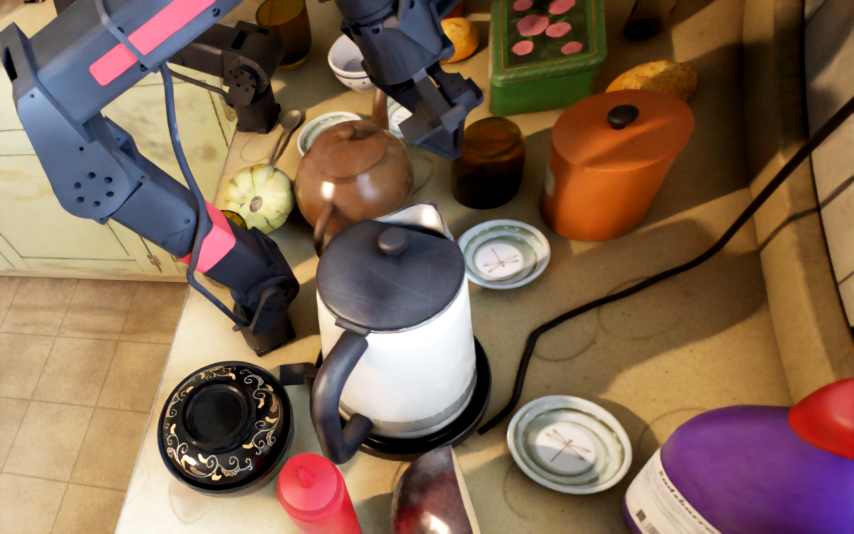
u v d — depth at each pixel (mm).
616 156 642
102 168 478
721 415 438
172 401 686
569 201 696
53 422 1921
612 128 656
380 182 735
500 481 629
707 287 672
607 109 672
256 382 665
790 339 611
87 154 465
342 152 738
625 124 640
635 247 714
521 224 742
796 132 679
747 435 410
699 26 840
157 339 1969
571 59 786
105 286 2145
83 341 2050
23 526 1773
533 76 799
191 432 650
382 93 803
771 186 582
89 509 1740
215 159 1455
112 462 1793
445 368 562
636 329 668
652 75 778
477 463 643
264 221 818
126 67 444
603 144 652
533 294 718
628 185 653
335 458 586
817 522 405
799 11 749
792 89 704
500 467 636
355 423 629
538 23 831
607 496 599
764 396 612
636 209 689
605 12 897
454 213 803
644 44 851
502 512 615
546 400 634
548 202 730
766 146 698
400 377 557
